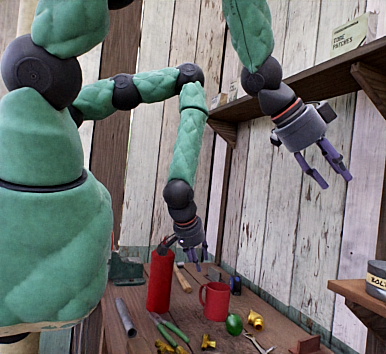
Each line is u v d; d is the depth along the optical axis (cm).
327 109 51.1
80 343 54.8
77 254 48.5
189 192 70.1
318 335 78.9
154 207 157.2
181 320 87.8
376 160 74.8
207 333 82.1
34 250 45.8
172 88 80.9
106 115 80.6
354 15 85.6
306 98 92.0
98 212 51.9
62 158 45.2
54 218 45.5
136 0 149.3
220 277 123.1
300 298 94.7
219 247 148.2
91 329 147.7
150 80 78.3
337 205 84.7
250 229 125.7
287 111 50.8
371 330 63.7
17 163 42.6
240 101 105.3
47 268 47.2
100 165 146.2
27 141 41.6
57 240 46.6
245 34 46.6
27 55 39.4
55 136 43.0
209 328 84.9
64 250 47.8
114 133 148.0
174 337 78.2
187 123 75.0
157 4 153.4
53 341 141.4
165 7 155.0
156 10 153.3
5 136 41.5
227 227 144.9
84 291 50.5
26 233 44.2
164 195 70.8
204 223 168.4
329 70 68.8
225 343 78.0
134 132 151.6
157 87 79.0
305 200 96.9
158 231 158.5
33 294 46.0
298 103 50.8
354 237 78.6
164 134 157.6
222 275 133.2
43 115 42.0
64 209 46.3
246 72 50.4
